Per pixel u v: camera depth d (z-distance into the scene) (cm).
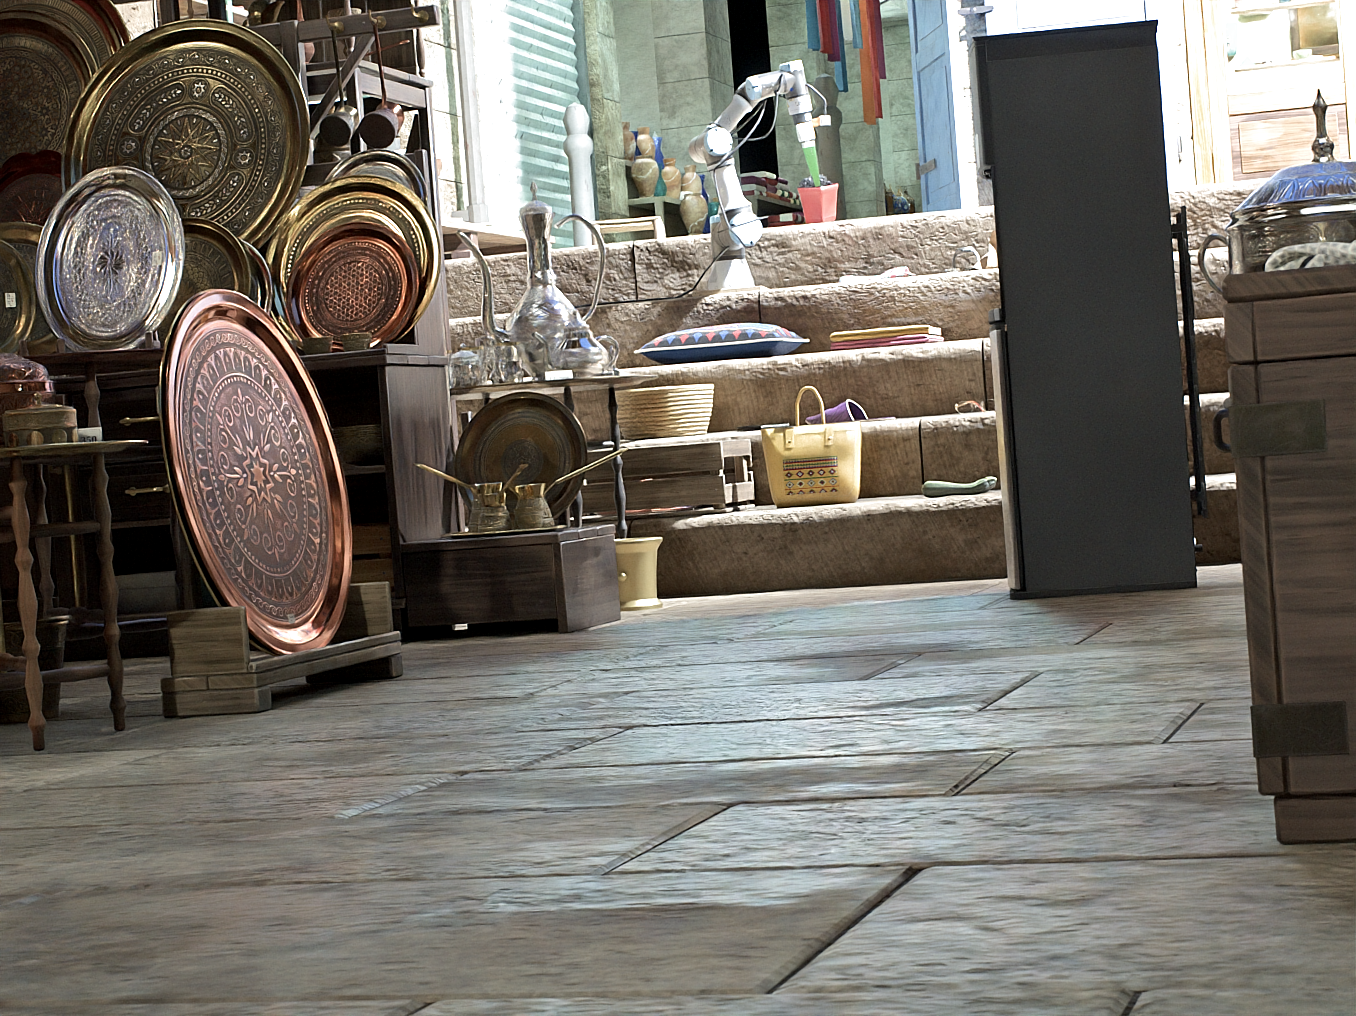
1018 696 343.7
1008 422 537.1
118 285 443.6
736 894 207.1
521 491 555.9
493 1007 170.6
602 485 652.6
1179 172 1112.4
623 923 198.1
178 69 598.4
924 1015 158.7
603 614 562.1
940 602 548.6
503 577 543.9
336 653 433.6
